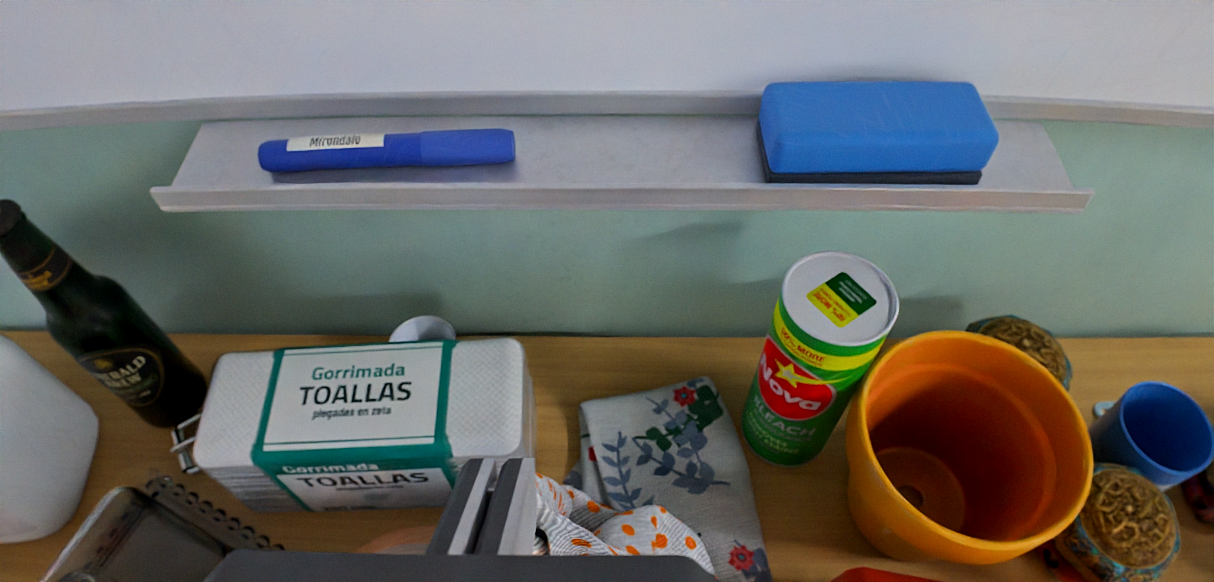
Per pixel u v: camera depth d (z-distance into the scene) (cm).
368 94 38.7
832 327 40.0
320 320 60.9
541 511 21.5
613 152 37.8
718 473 51.8
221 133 39.3
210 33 35.6
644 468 52.7
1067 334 61.0
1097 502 43.1
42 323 62.3
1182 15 33.2
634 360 59.3
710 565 46.7
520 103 38.9
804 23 35.0
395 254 53.3
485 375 46.6
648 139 38.4
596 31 35.6
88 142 43.9
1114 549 41.7
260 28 35.4
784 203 35.4
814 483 53.0
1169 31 34.1
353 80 38.2
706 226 50.2
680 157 37.5
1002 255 52.2
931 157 34.3
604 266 54.1
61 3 33.7
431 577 13.2
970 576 48.7
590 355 59.6
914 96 35.0
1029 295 56.3
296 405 45.5
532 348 60.1
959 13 34.2
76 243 52.6
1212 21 33.3
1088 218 48.6
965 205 35.2
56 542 50.5
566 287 56.4
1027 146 37.8
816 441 50.2
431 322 55.9
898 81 35.8
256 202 35.8
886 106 34.6
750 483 52.1
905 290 56.1
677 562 13.5
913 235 50.6
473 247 52.5
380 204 35.9
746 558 48.3
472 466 19.5
